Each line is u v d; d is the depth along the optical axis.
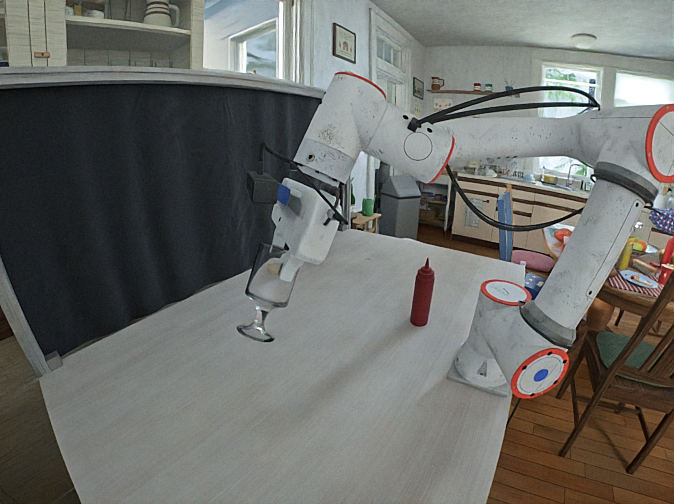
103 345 0.706
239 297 1.007
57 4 0.517
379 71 2.766
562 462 0.964
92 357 0.652
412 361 0.713
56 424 0.435
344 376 0.669
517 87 3.175
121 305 0.792
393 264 1.279
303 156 0.370
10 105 0.417
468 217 3.538
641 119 0.272
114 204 0.715
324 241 0.335
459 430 0.508
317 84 2.062
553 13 1.890
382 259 1.330
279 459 0.460
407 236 3.572
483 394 0.590
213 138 0.940
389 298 1.009
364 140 0.370
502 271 1.206
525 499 0.851
